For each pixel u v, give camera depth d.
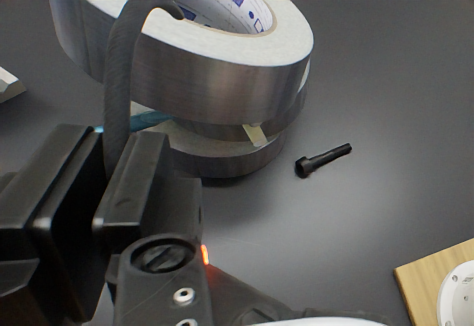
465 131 0.516
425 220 0.429
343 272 0.357
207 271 0.066
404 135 0.454
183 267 0.059
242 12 0.241
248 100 0.204
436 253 0.408
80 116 0.286
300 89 0.284
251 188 0.337
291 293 0.326
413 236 0.413
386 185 0.416
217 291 0.063
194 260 0.061
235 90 0.193
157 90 0.179
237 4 0.238
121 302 0.051
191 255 0.064
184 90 0.182
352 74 0.442
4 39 0.277
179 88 0.180
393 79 0.475
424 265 0.394
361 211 0.389
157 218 0.072
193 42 0.171
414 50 0.514
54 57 0.290
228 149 0.293
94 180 0.074
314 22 0.437
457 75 0.547
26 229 0.054
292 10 0.245
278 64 0.199
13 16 0.284
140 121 0.210
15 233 0.053
